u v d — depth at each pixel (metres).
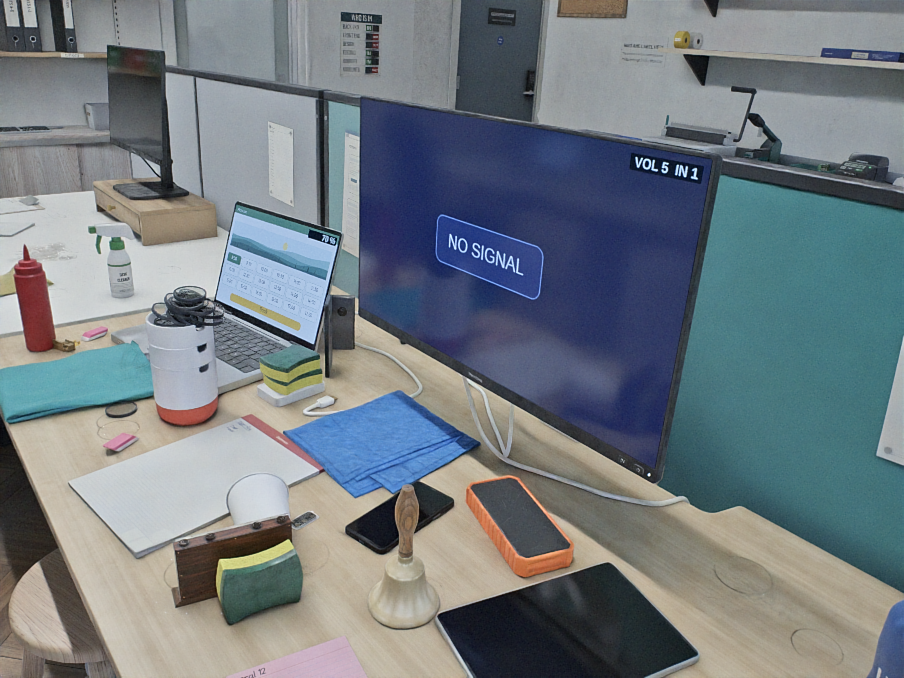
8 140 3.515
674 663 0.745
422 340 1.088
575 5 4.056
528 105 6.199
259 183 2.119
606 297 0.793
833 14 3.028
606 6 3.897
